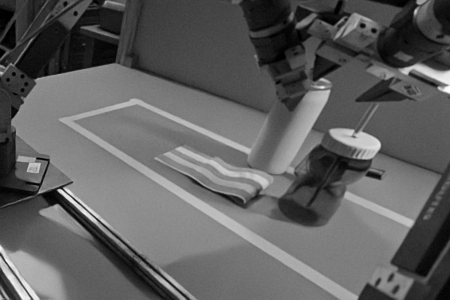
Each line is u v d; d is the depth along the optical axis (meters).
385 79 0.452
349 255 0.508
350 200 0.616
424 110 0.680
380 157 0.739
